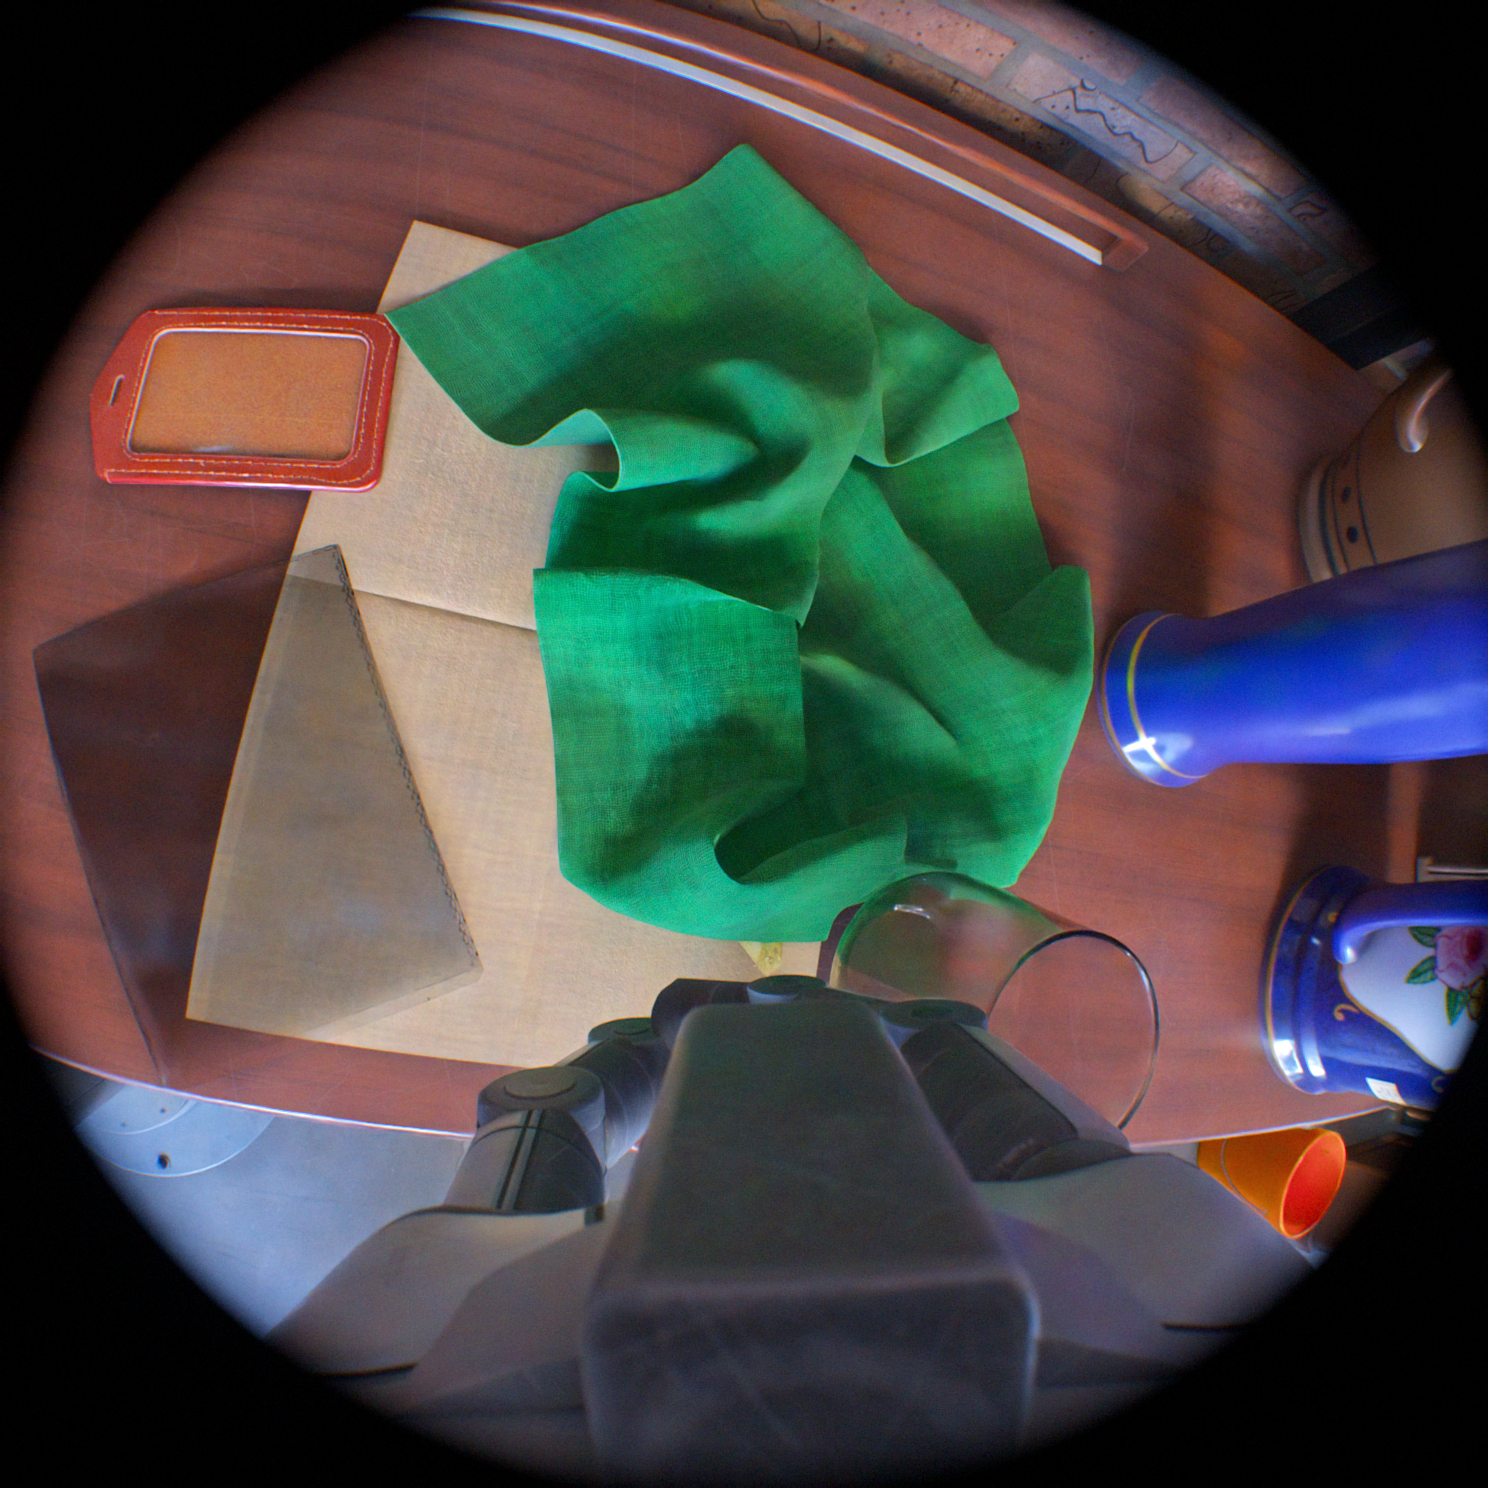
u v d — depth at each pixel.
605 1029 0.142
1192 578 0.342
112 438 0.200
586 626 0.225
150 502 0.206
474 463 0.237
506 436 0.234
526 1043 0.224
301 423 0.220
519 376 0.243
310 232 0.229
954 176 0.322
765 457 0.256
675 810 0.238
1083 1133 0.067
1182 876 0.320
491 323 0.242
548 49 0.265
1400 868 0.381
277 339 0.220
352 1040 0.208
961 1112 0.078
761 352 0.261
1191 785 0.327
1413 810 0.391
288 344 0.221
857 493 0.269
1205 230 0.454
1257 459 0.371
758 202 0.274
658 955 0.240
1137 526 0.333
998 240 0.327
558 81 0.264
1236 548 0.355
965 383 0.287
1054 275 0.336
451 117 0.249
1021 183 0.311
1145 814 0.316
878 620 0.277
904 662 0.279
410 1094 0.215
